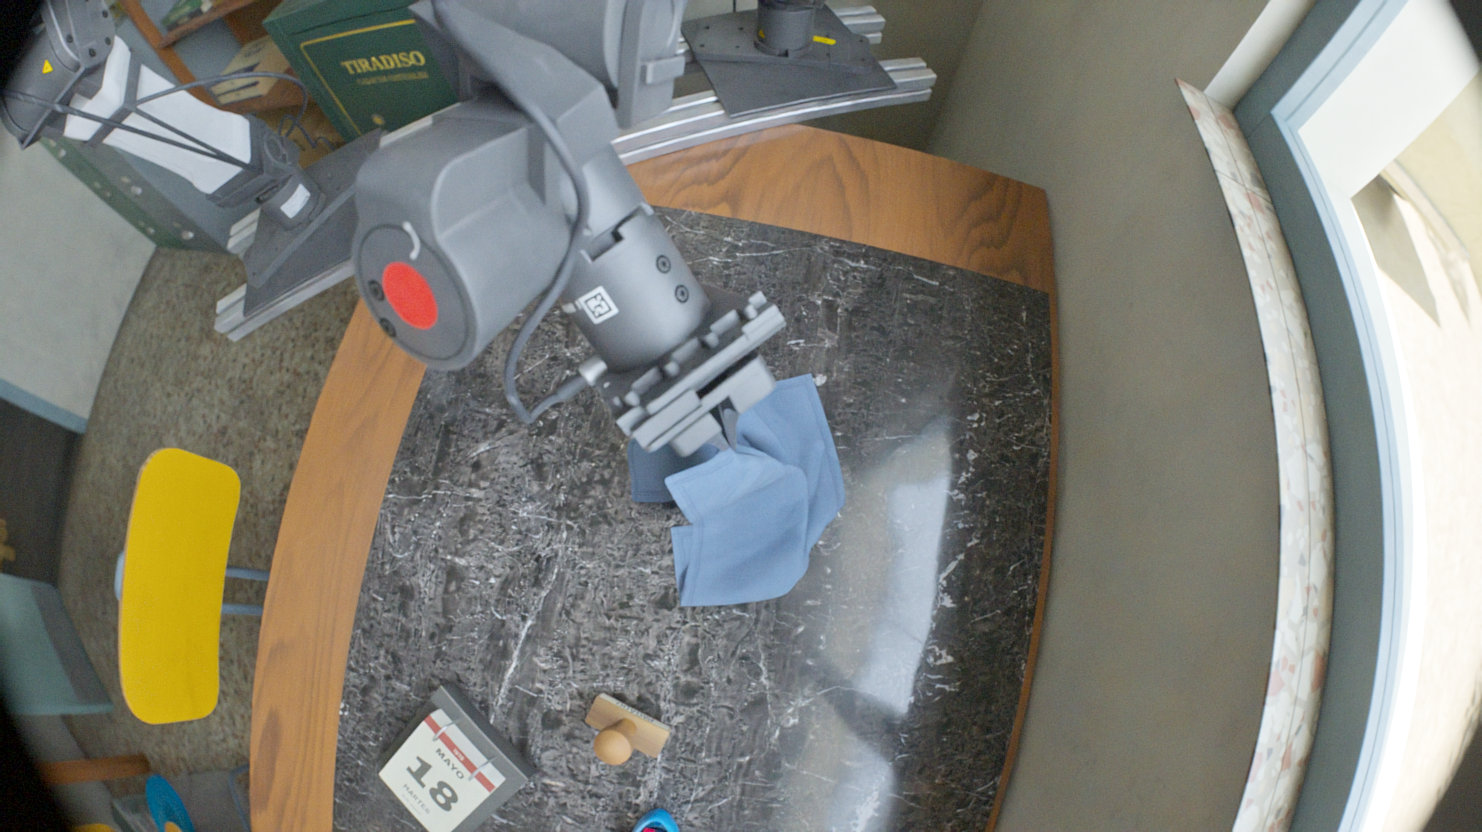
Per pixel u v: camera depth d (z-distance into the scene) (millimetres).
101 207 1029
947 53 1003
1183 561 245
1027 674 360
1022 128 631
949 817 320
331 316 1288
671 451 374
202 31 845
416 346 154
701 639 371
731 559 386
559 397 233
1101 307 404
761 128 531
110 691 776
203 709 352
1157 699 225
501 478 407
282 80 1031
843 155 524
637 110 165
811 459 416
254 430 1164
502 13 136
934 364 446
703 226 488
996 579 386
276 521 1083
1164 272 314
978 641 370
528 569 384
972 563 391
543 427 422
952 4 878
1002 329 459
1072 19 464
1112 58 383
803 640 372
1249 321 220
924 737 345
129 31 551
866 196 506
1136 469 319
